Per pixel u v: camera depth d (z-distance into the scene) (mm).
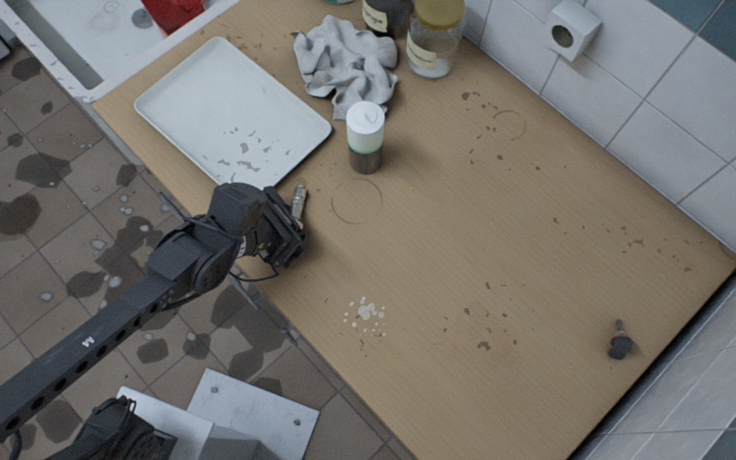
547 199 999
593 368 901
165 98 1067
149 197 1981
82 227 1944
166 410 1012
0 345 1809
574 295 941
